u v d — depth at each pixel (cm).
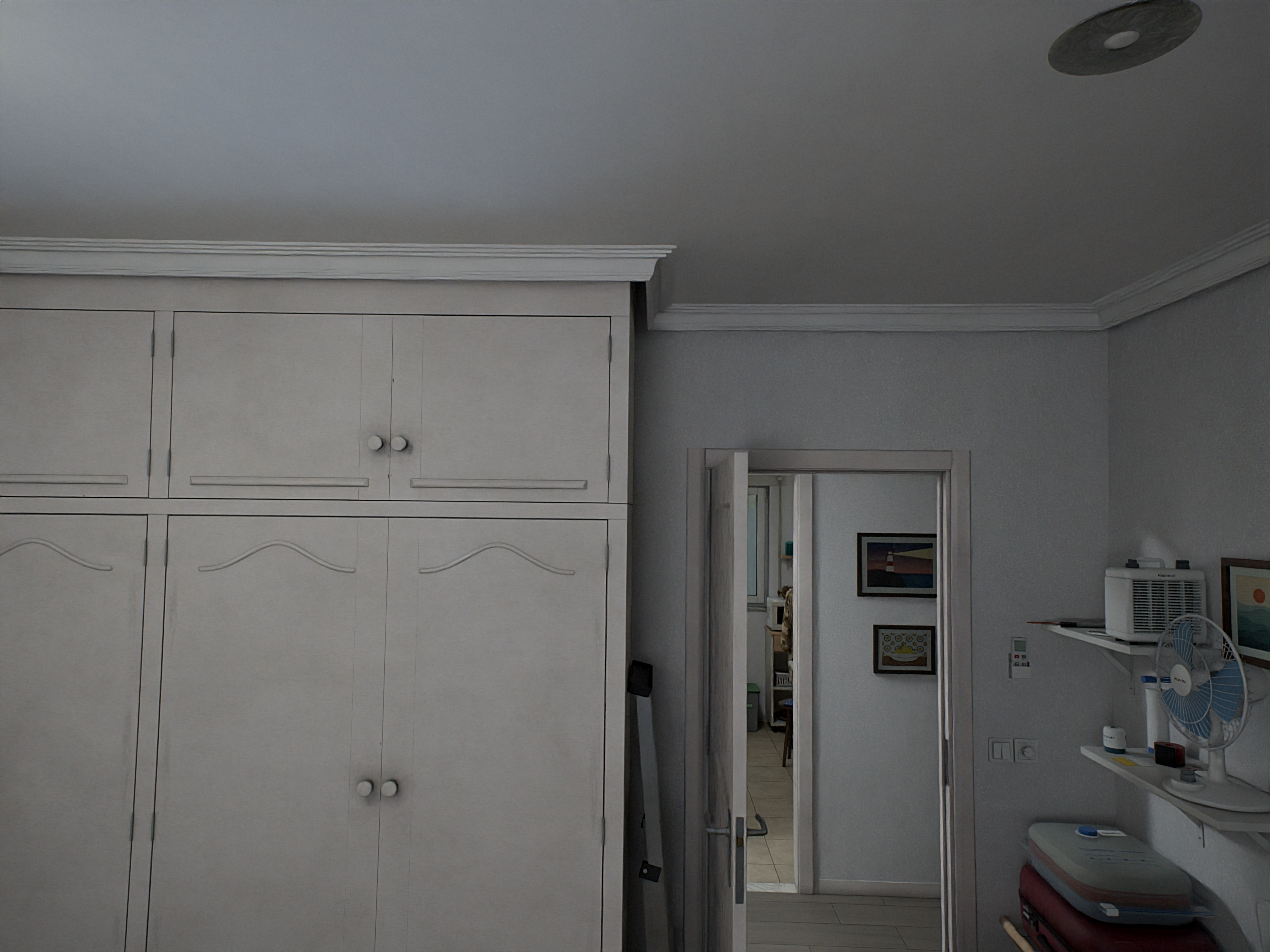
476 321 236.7
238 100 149.2
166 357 238.5
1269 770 217.7
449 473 235.1
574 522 233.7
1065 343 293.4
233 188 189.5
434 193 189.7
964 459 291.3
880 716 407.7
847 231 211.5
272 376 237.5
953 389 293.7
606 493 233.8
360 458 235.9
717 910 255.6
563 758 231.1
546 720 231.6
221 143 166.7
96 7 123.5
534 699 232.0
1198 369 245.4
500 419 235.4
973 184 181.8
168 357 238.5
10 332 239.8
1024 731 288.4
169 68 139.3
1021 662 287.1
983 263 237.7
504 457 234.9
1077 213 199.1
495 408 235.5
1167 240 218.5
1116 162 171.1
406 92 144.8
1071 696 288.5
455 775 231.7
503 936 229.6
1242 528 227.0
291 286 238.4
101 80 144.0
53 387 238.9
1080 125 155.1
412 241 223.4
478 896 230.2
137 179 186.0
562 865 230.0
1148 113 150.9
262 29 127.4
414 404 236.2
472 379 236.0
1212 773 212.3
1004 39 127.6
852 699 408.4
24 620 236.4
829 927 372.8
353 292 237.9
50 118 158.5
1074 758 287.7
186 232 220.3
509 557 233.7
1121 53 131.0
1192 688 209.9
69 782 234.3
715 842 265.1
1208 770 213.6
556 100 146.5
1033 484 291.7
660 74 137.5
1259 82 141.0
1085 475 291.4
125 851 233.1
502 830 230.7
